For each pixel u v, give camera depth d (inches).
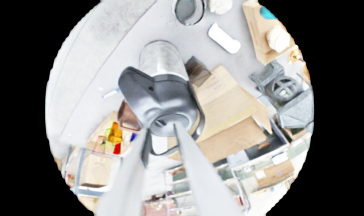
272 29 15.38
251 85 25.58
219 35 15.72
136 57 16.88
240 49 18.58
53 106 52.06
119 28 35.54
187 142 2.39
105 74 17.84
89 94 19.94
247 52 19.17
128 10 32.14
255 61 20.82
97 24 32.80
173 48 14.82
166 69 10.49
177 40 16.11
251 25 14.76
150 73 10.45
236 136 23.74
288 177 91.13
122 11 31.95
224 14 14.24
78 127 25.97
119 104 23.12
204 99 18.82
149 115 8.53
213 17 14.42
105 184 46.22
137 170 1.99
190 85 10.23
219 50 18.24
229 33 16.34
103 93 20.43
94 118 24.74
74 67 41.30
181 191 154.98
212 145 26.15
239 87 15.63
